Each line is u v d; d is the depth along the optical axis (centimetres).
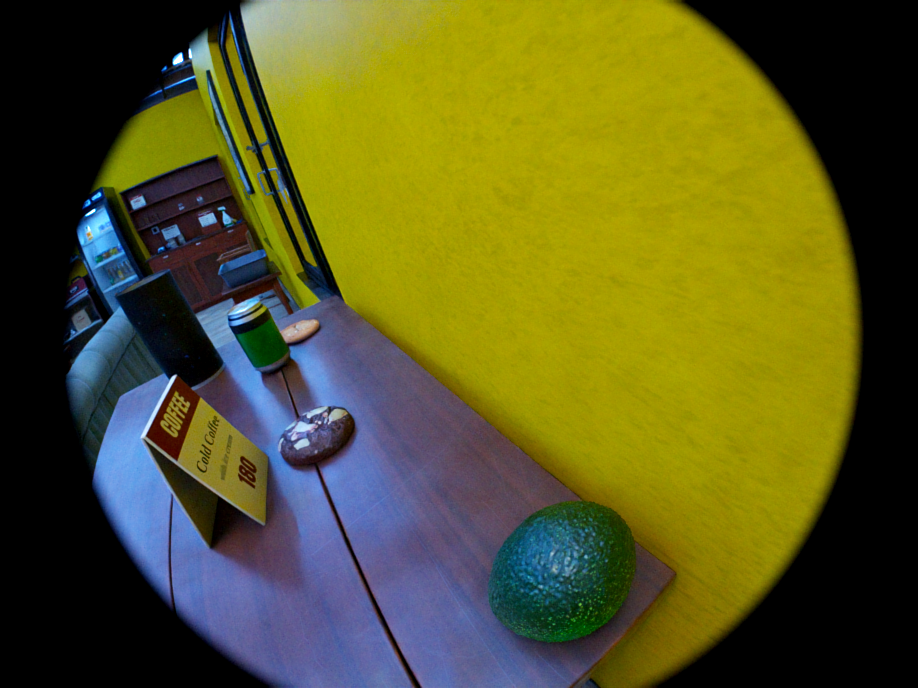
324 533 29.1
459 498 29.6
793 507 14.9
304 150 61.7
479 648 19.6
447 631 20.8
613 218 17.5
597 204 17.9
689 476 20.6
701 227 14.0
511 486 29.5
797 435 13.8
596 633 18.9
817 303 11.2
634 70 13.0
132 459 43.6
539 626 16.3
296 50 42.9
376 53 27.9
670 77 12.1
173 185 409.2
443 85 23.1
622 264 18.3
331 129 45.2
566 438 31.2
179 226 429.0
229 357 66.2
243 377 57.6
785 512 15.5
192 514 27.8
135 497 36.7
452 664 19.1
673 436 20.5
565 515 18.4
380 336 59.3
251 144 162.7
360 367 51.9
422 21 21.5
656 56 12.0
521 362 31.7
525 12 15.5
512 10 16.0
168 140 389.4
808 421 13.1
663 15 10.8
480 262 29.8
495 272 28.6
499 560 19.2
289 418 44.7
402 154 32.4
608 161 16.2
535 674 17.7
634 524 28.0
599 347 22.6
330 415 40.2
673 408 19.6
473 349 39.2
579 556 16.4
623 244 17.7
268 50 54.0
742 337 14.5
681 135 12.9
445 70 22.2
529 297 26.4
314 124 50.3
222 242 434.1
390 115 30.9
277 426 43.8
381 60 27.8
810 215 10.3
